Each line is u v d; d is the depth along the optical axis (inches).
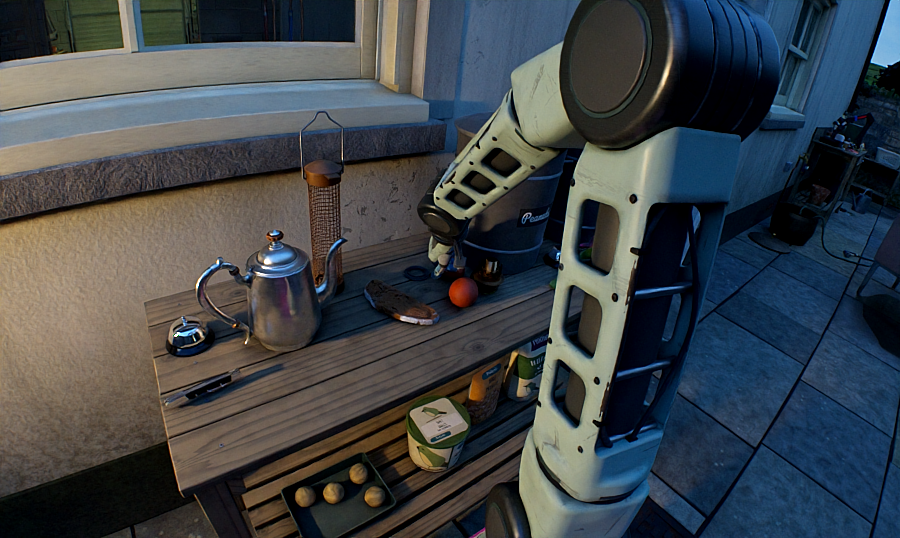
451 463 47.36
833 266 124.67
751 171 115.11
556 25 44.55
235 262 36.05
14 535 32.51
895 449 58.63
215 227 33.49
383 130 36.53
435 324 31.82
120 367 33.53
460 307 33.98
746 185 117.97
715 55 7.95
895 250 97.90
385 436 51.10
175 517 43.64
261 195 34.65
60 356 29.73
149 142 26.31
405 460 48.46
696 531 48.09
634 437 12.59
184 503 45.12
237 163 30.40
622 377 11.52
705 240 11.12
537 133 13.56
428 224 25.98
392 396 25.39
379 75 41.47
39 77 24.94
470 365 28.50
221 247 34.61
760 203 139.50
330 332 29.83
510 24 40.98
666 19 7.67
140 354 34.23
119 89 28.89
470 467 48.45
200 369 25.34
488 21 39.32
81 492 35.82
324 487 44.16
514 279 38.44
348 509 42.31
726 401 68.43
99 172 24.81
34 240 25.22
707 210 10.97
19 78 24.08
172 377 24.43
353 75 40.20
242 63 33.68
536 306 35.06
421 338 30.30
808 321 93.21
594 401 11.57
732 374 74.71
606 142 9.93
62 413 31.67
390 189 42.39
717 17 7.84
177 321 26.55
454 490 45.70
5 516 31.20
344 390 25.39
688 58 7.68
